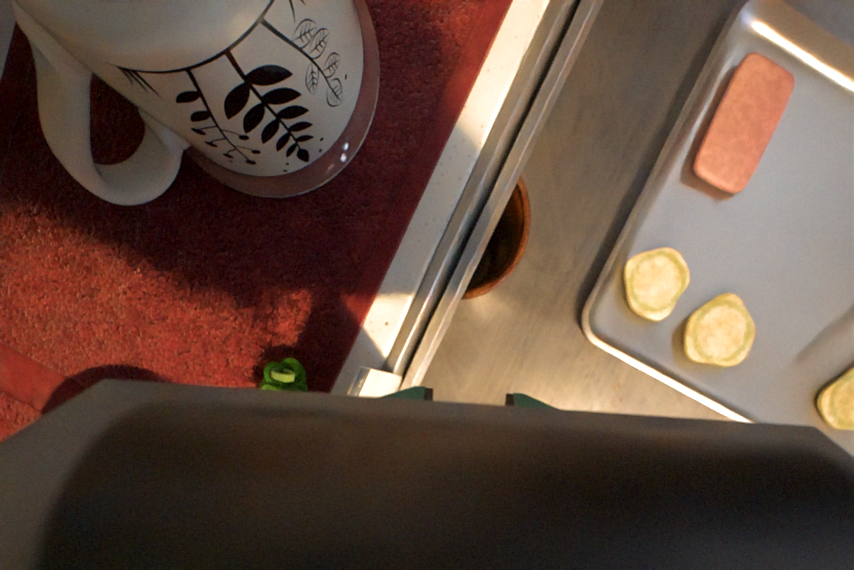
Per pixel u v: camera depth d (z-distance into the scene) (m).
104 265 0.214
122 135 0.202
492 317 0.391
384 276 0.217
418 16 0.191
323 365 0.224
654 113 0.355
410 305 0.223
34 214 0.209
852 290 0.384
